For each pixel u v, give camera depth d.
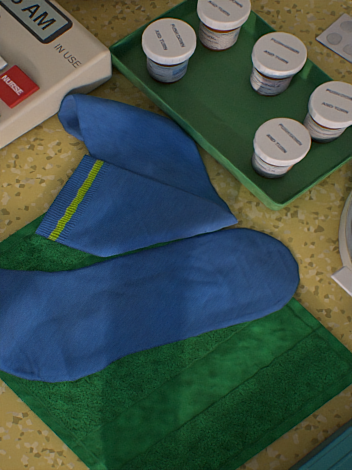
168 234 0.712
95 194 0.732
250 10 0.720
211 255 0.721
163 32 0.707
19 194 0.737
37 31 0.714
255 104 0.766
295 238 0.735
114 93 0.767
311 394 0.694
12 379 0.688
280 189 0.744
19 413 0.685
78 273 0.713
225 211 0.718
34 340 0.695
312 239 0.736
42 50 0.712
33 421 0.684
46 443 0.680
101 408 0.685
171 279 0.714
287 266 0.724
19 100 0.701
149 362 0.696
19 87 0.702
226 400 0.691
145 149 0.746
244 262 0.720
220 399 0.691
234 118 0.761
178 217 0.719
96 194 0.732
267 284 0.716
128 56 0.774
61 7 0.721
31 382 0.688
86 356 0.693
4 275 0.708
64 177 0.743
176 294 0.711
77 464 0.676
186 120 0.759
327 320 0.716
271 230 0.737
